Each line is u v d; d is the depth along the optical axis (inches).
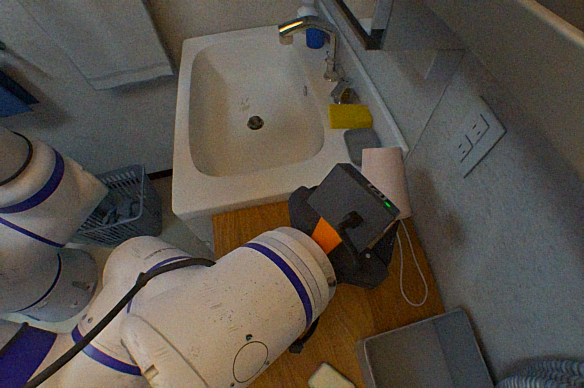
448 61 14.07
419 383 18.00
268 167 32.05
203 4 32.36
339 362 18.92
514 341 13.83
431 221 21.49
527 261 12.36
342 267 11.57
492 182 14.02
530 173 11.40
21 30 29.69
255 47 36.83
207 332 6.34
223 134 34.44
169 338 5.89
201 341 6.15
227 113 36.32
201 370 5.83
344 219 8.17
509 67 2.03
